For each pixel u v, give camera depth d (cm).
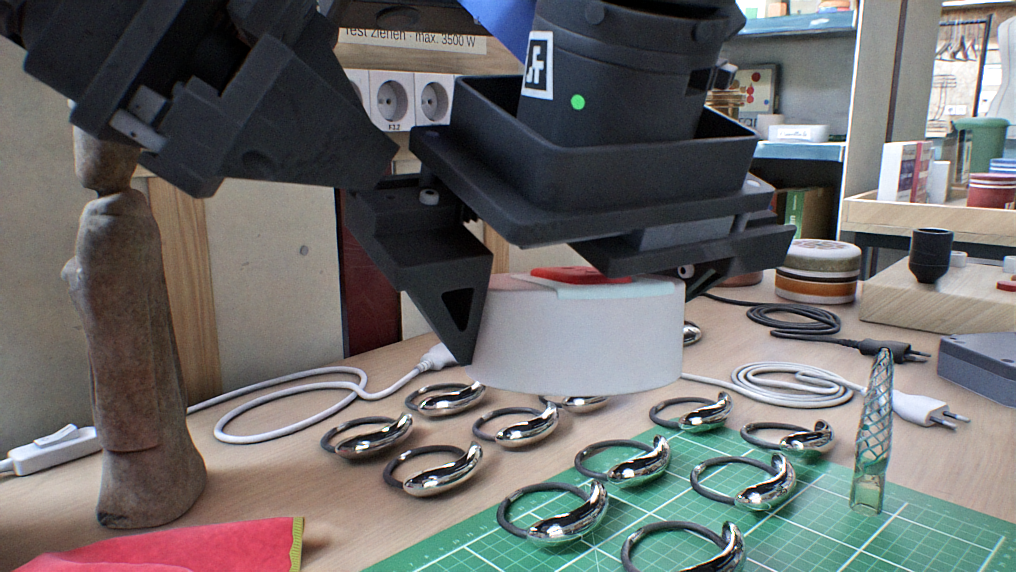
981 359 60.8
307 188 70.2
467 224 88.2
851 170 205.5
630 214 21.4
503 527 40.7
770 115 226.7
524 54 25.6
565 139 21.5
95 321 39.1
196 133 18.3
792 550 39.2
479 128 22.3
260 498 45.0
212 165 18.5
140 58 17.6
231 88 18.3
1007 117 375.6
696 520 42.1
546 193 20.1
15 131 51.3
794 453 48.0
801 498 44.5
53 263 54.4
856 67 195.1
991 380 60.0
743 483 46.3
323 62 25.4
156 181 58.7
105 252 38.1
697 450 50.8
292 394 61.6
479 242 23.4
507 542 40.0
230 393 60.5
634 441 50.9
